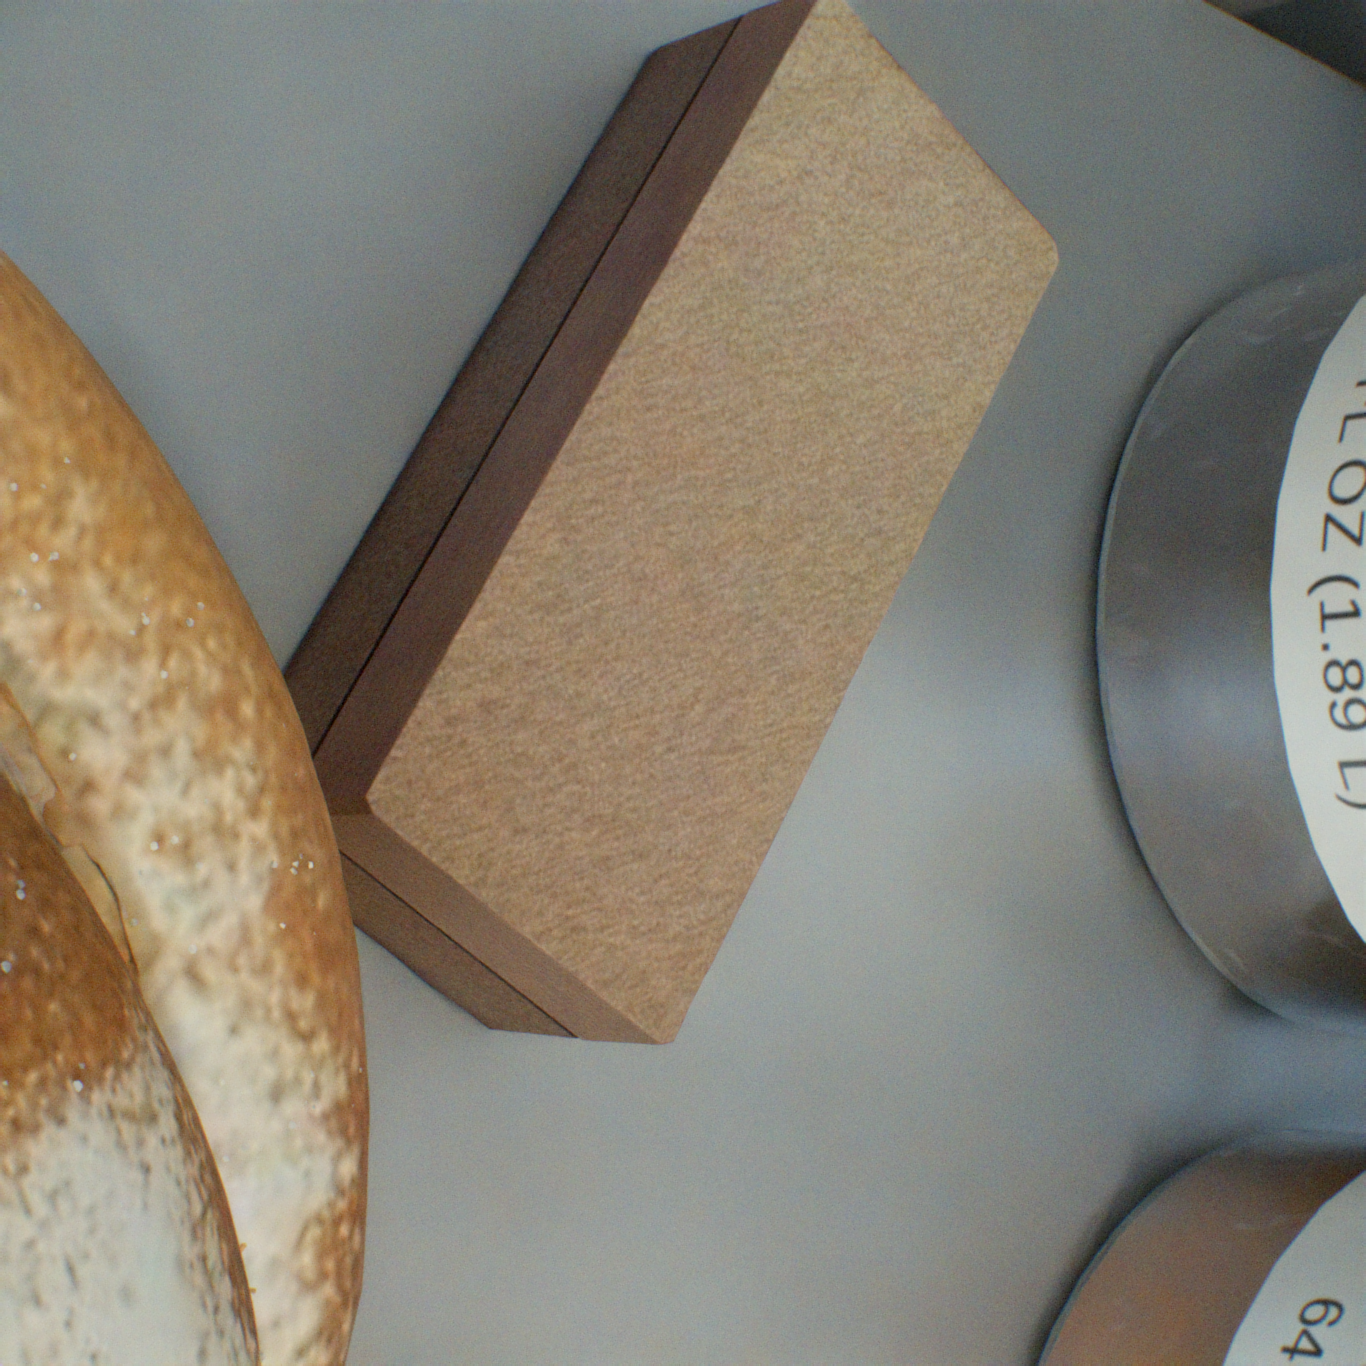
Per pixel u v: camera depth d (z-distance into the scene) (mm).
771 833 289
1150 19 372
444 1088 297
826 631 294
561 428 277
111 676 211
